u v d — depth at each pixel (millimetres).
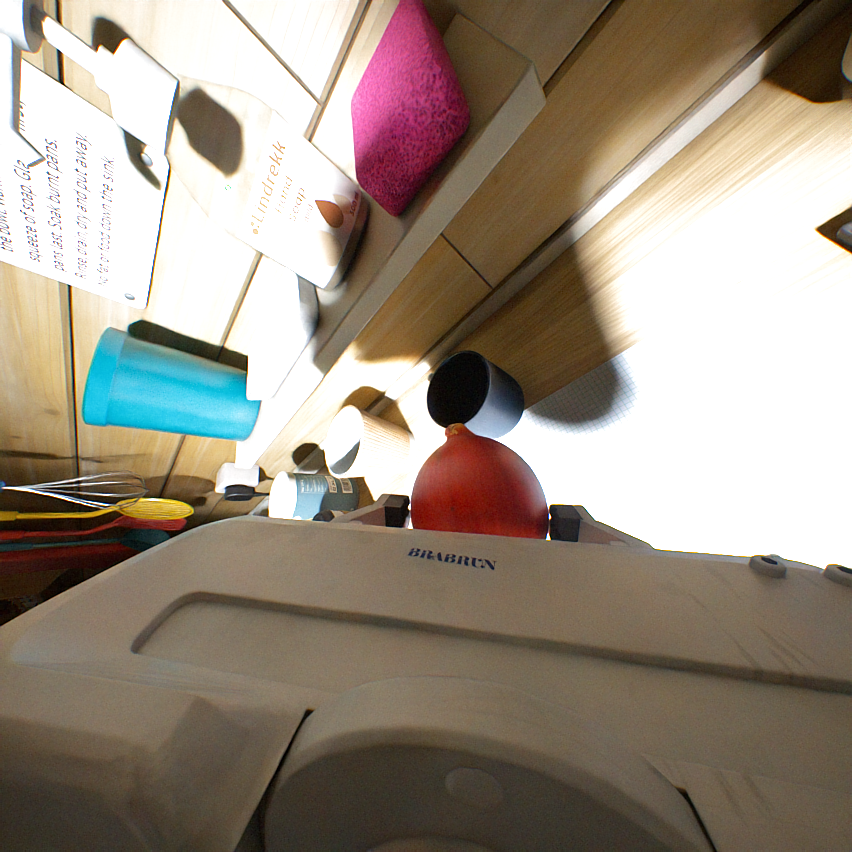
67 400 339
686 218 249
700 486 214
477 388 358
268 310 284
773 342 201
